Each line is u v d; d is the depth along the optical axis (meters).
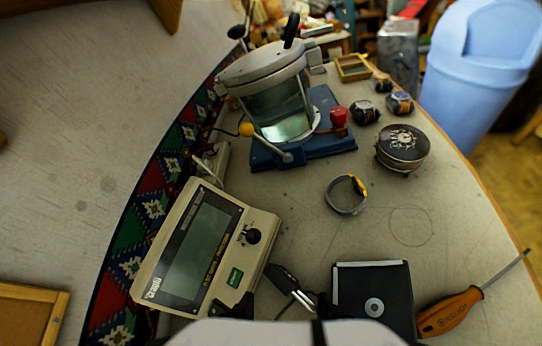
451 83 0.486
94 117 0.186
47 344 0.068
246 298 0.110
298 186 0.297
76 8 0.134
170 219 0.198
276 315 0.188
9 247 0.072
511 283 0.092
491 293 0.099
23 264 0.080
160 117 0.322
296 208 0.273
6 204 0.077
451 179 0.190
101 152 0.195
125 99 0.240
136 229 0.230
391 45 0.738
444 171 0.201
